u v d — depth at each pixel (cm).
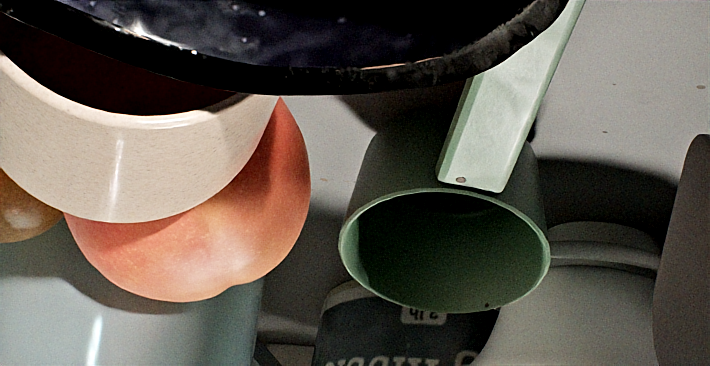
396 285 47.1
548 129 45.7
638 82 41.6
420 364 60.2
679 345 11.2
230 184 40.5
